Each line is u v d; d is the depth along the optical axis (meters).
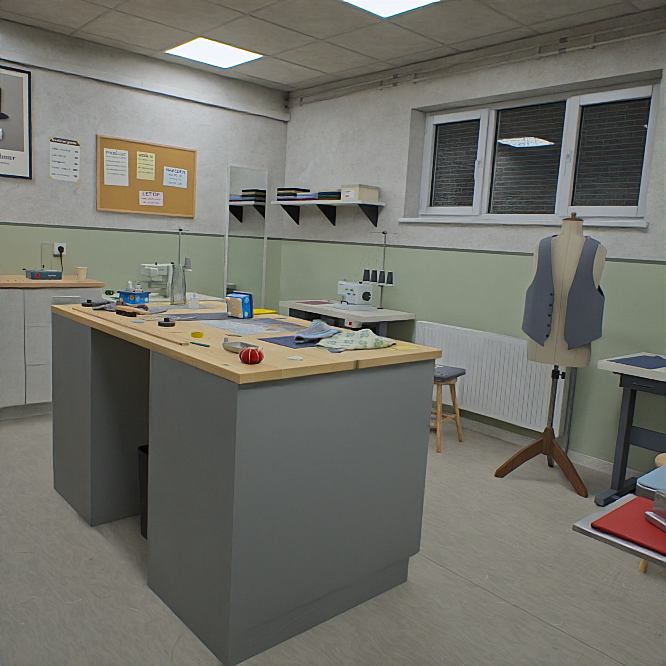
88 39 4.428
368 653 1.910
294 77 5.149
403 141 4.679
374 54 4.392
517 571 2.453
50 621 1.973
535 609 2.198
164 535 2.074
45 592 2.127
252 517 1.780
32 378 3.978
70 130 4.472
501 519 2.920
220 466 1.772
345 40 4.122
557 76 3.730
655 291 3.372
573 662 1.923
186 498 1.940
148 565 2.188
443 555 2.547
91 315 2.584
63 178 4.488
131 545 2.479
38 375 4.000
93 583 2.198
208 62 4.850
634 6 3.276
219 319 2.698
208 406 1.805
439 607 2.177
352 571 2.111
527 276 3.953
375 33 3.949
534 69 3.841
